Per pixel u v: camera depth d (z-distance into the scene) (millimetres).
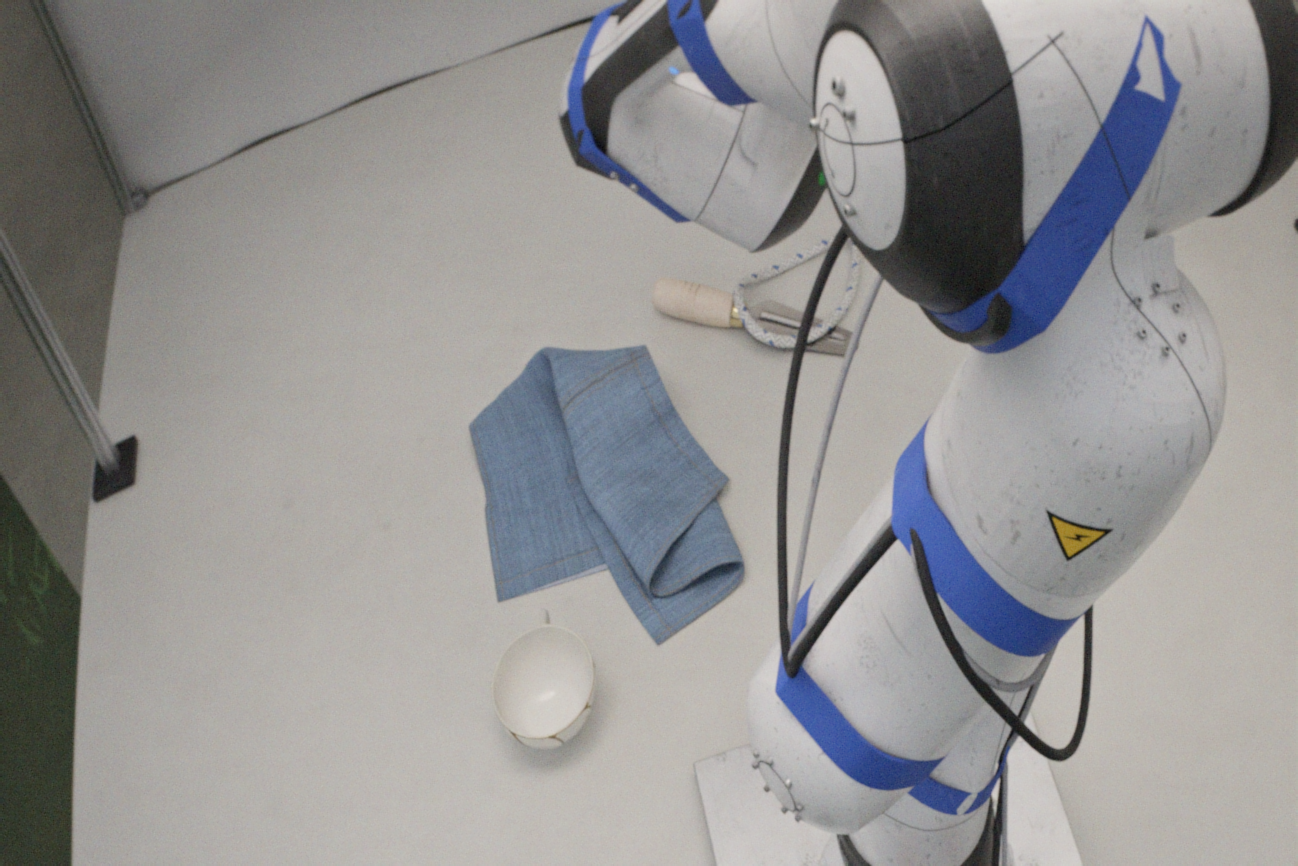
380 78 1514
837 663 655
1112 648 1147
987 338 447
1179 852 1064
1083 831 1074
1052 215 414
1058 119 397
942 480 549
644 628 1162
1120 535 500
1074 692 1128
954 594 561
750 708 697
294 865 1068
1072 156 405
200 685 1147
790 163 755
